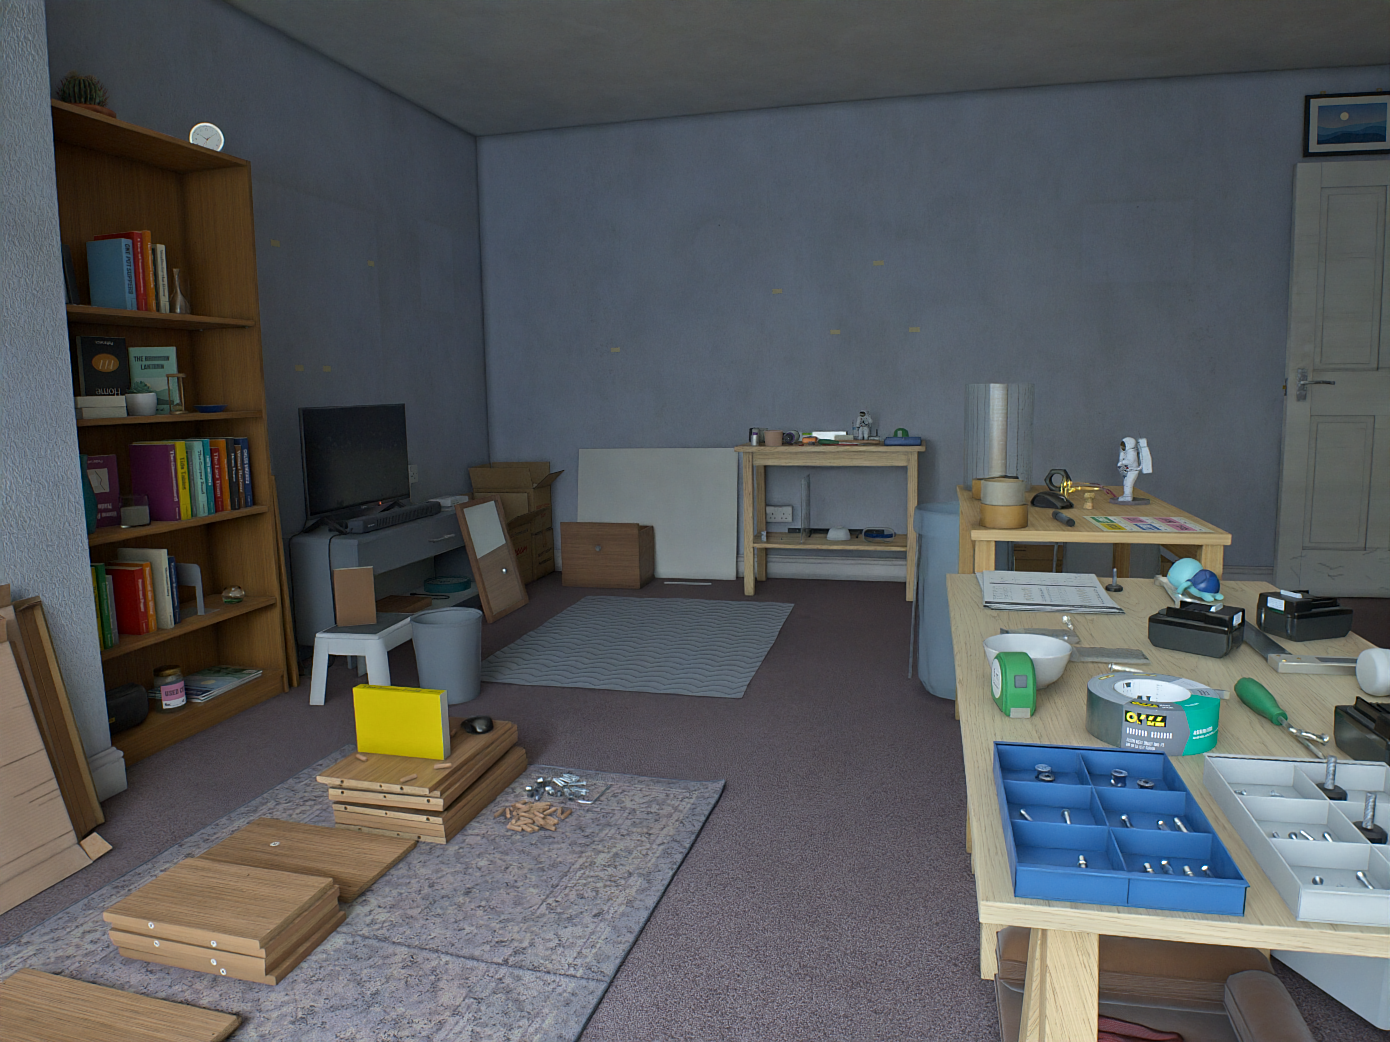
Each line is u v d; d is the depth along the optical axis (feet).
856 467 15.757
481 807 7.308
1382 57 12.714
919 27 11.850
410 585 14.289
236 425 10.098
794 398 15.864
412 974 5.214
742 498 16.321
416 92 14.045
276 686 10.309
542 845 6.742
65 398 7.266
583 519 16.897
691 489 16.405
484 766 7.462
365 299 13.434
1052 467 14.969
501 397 17.206
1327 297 13.267
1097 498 7.757
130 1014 4.687
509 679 10.755
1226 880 2.083
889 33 12.054
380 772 7.009
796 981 5.143
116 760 7.724
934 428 15.353
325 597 11.260
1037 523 6.434
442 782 6.915
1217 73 13.566
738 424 16.165
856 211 15.202
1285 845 2.287
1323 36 11.982
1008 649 3.955
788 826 7.018
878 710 9.510
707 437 16.333
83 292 8.706
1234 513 14.370
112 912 5.314
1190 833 2.342
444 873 6.350
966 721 3.407
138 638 8.536
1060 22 11.667
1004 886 2.267
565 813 7.187
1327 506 13.639
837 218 15.292
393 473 13.072
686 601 14.560
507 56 12.641
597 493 16.840
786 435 14.937
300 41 11.802
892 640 12.126
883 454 14.174
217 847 6.624
